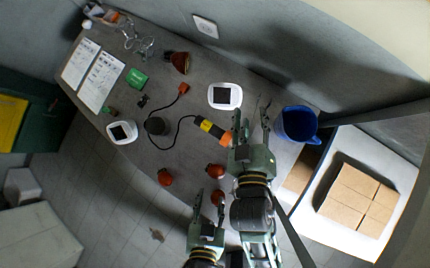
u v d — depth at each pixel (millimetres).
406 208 157
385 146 494
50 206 1475
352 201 440
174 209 1369
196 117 630
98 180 1513
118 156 1552
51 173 1599
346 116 534
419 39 157
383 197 419
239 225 270
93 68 810
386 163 477
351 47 273
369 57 260
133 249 1290
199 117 632
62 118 1548
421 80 202
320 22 274
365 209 422
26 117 1123
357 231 405
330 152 527
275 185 580
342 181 465
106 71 792
